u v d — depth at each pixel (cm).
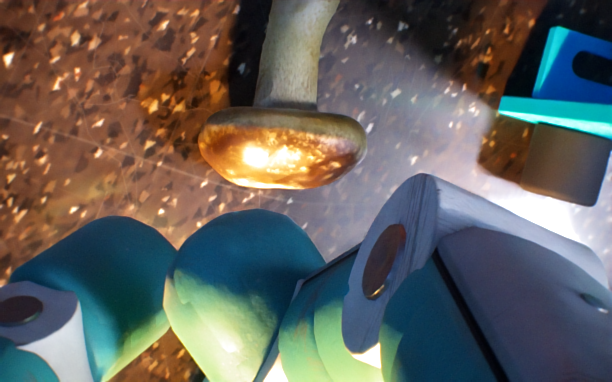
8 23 21.8
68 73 22.2
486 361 5.9
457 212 7.8
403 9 23.8
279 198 23.8
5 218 22.4
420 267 7.5
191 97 22.9
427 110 24.3
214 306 10.8
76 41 22.2
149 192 23.0
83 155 22.6
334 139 20.5
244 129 20.3
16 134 22.2
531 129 25.0
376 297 8.1
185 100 22.9
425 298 7.1
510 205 25.2
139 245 13.5
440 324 6.7
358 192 24.2
